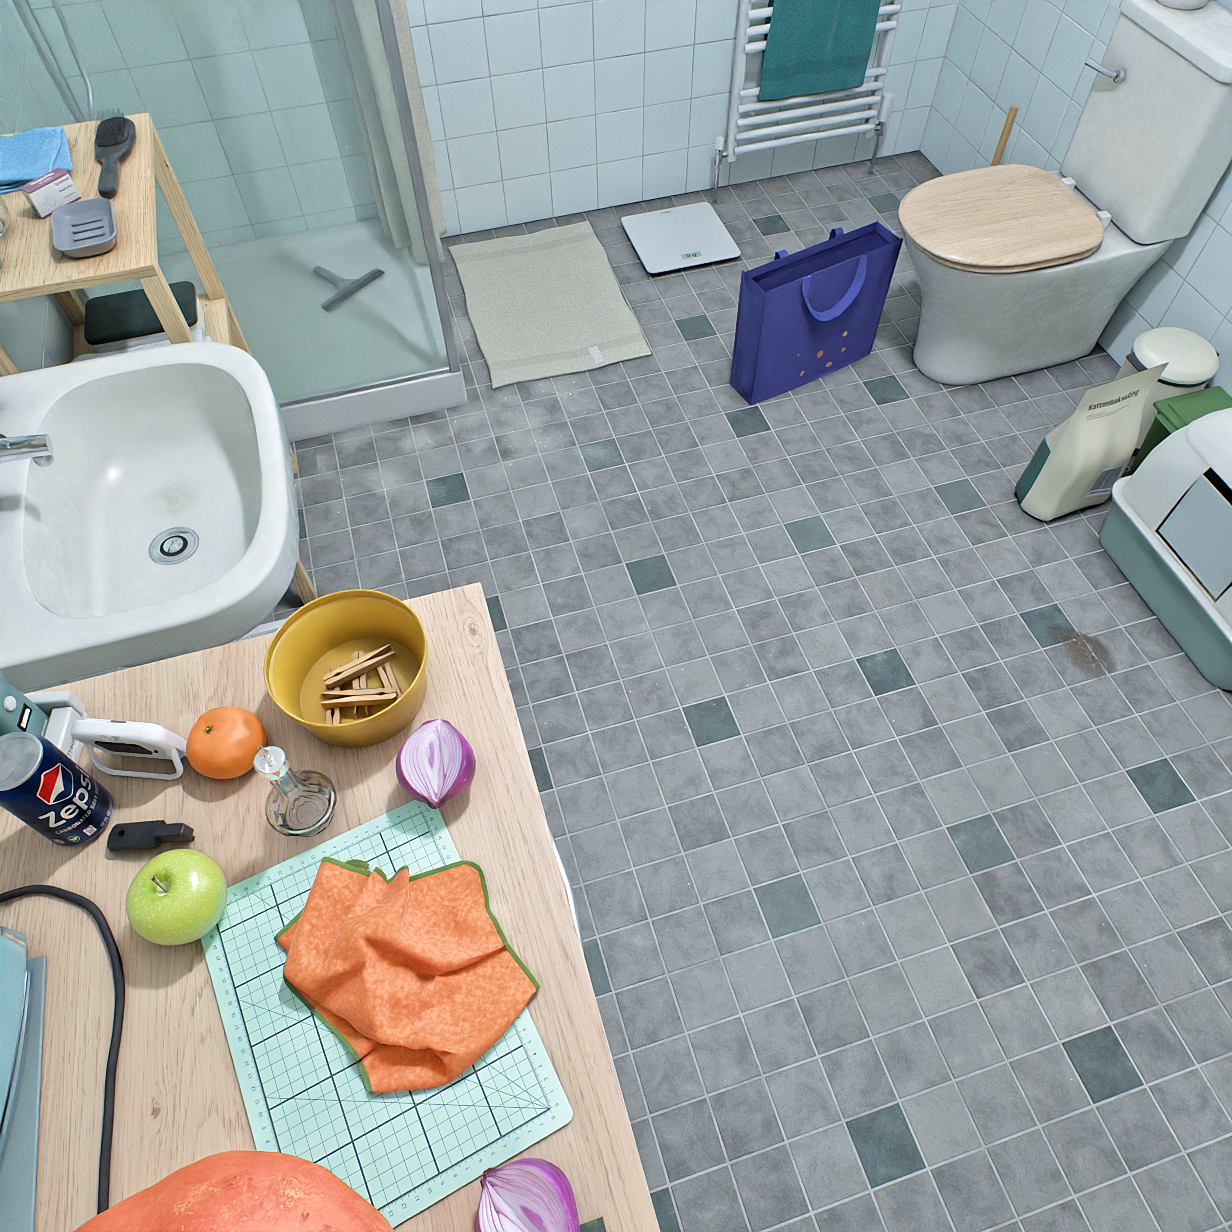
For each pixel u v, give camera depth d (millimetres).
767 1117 1481
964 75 2807
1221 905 1668
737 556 2134
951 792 1797
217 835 821
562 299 2671
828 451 2323
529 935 768
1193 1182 1426
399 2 2139
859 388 2453
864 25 2598
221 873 760
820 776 1818
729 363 2514
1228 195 2055
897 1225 1398
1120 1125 1471
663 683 1942
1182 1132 1464
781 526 2184
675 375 2489
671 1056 1534
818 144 2987
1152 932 1642
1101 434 1992
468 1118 690
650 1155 1453
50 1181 671
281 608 2061
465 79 2505
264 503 1112
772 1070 1521
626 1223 654
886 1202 1415
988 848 1732
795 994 1588
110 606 1190
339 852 808
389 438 2362
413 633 891
